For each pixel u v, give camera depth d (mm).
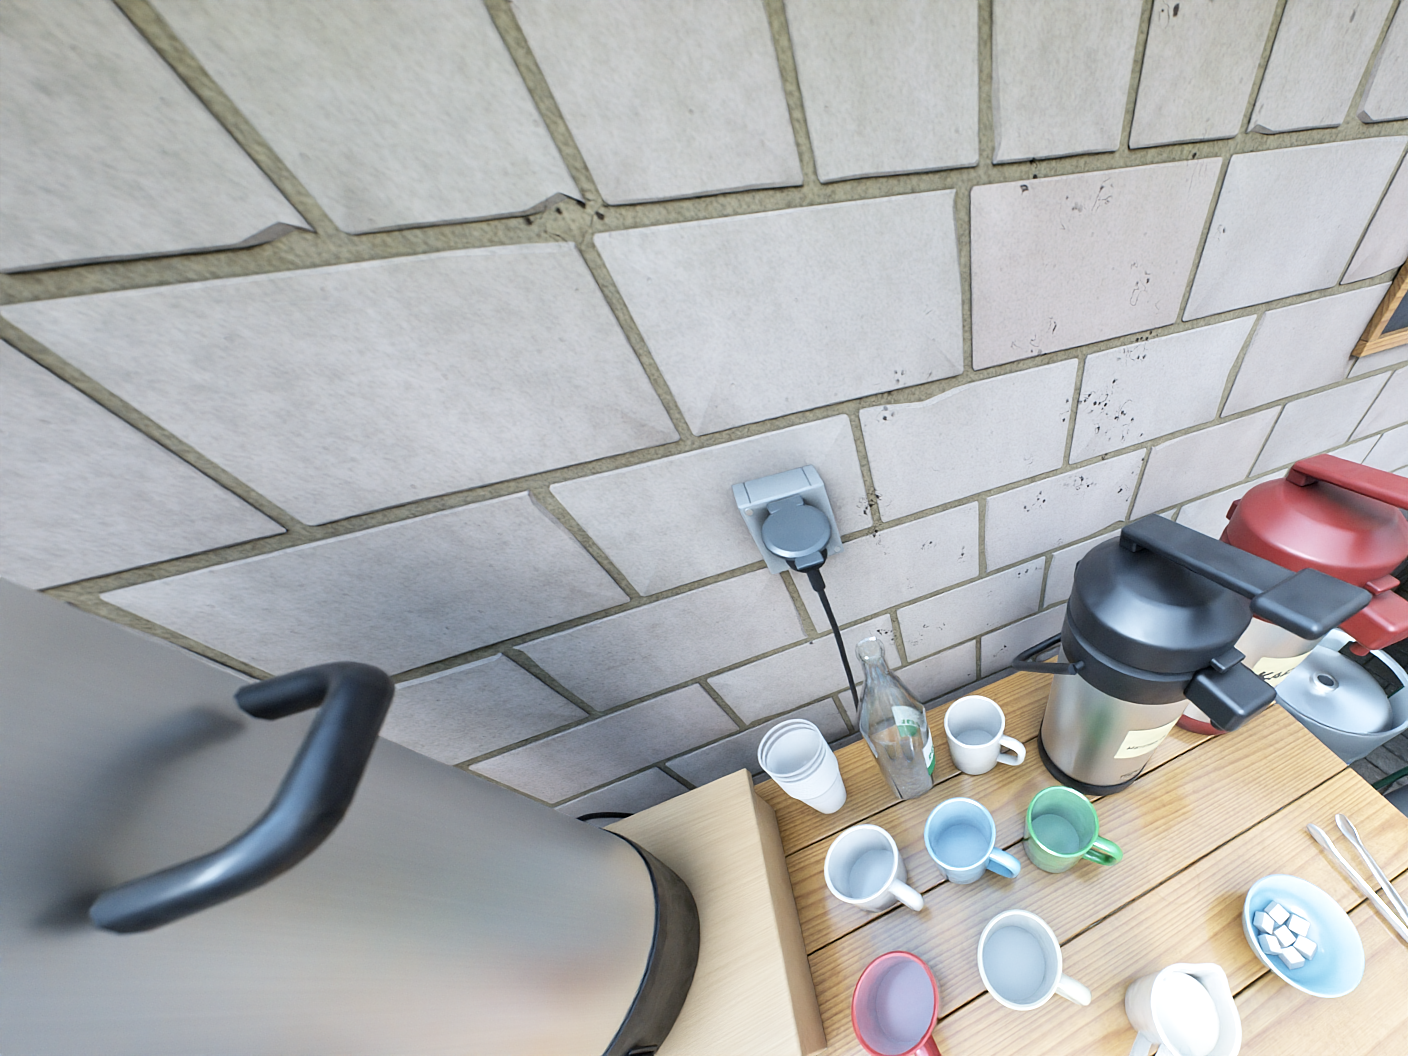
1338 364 618
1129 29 288
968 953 488
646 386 309
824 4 231
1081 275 383
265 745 167
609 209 249
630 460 338
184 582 279
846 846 501
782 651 547
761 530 380
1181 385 521
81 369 213
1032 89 288
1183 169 359
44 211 184
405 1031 189
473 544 330
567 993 262
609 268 263
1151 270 407
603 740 519
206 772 148
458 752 448
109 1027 125
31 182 179
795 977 435
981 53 269
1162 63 307
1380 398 725
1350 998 451
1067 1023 448
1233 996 460
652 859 383
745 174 260
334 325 235
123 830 129
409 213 222
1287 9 316
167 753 142
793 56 240
